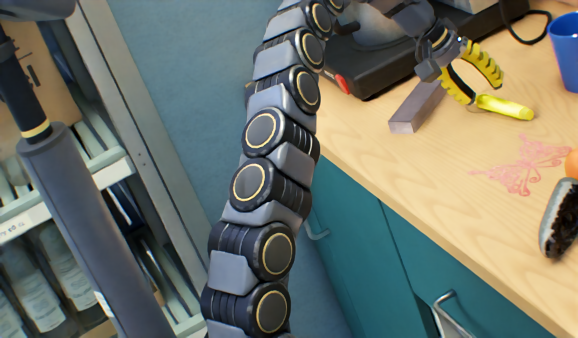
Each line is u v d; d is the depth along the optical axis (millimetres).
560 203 1092
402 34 1599
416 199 1292
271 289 961
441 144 1386
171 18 1707
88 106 1873
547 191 1203
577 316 1000
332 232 1778
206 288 986
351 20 1607
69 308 2008
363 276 1730
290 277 1981
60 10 860
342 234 1716
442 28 1335
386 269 1563
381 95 1576
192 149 1806
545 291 1051
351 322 2030
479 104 1418
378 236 1509
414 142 1416
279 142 981
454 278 1273
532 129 1335
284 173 978
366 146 1455
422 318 1523
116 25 1670
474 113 1426
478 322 1271
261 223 955
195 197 1838
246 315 944
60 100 1793
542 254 1081
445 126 1424
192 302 1881
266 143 986
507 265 1112
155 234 2188
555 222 1077
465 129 1397
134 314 984
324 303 2035
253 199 964
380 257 1560
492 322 1219
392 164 1386
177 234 1740
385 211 1409
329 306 2043
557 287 1050
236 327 956
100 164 1642
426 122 1453
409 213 1283
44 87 1774
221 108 1801
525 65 1494
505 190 1237
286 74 1019
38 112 893
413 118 1433
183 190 1824
